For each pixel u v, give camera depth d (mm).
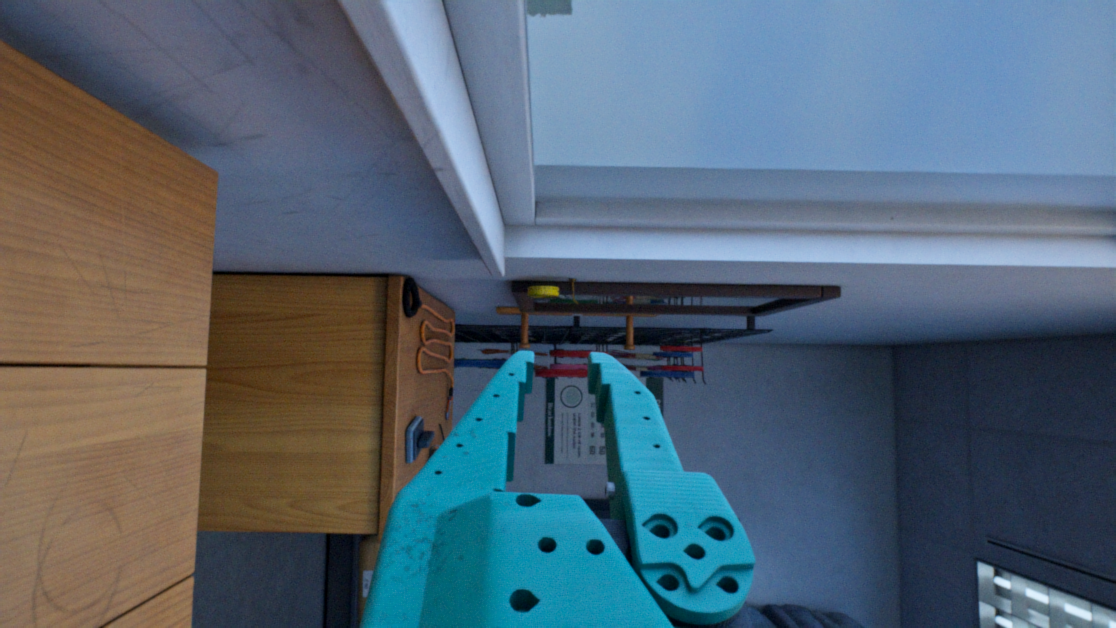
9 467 328
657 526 117
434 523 122
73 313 372
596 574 106
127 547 424
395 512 123
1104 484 2562
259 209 749
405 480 1282
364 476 1201
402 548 117
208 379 1215
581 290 1305
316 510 1195
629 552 119
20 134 332
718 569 109
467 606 103
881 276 1182
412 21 316
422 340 1414
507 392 165
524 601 105
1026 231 1024
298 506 1196
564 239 1040
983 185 1052
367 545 3258
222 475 1200
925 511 3540
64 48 372
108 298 402
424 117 389
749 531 3738
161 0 322
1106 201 1000
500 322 2472
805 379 3816
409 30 310
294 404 1212
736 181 1050
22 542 337
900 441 3757
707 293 1306
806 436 3787
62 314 363
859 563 3726
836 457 3778
